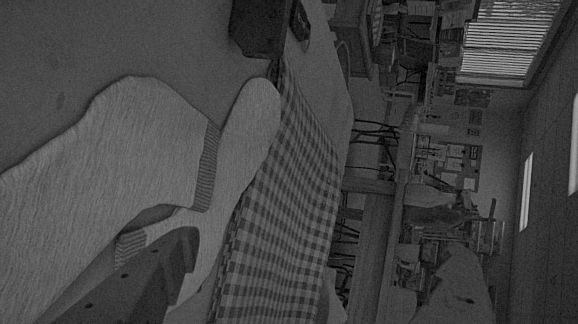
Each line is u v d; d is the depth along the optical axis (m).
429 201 1.888
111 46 0.235
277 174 0.477
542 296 5.393
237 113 0.377
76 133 0.212
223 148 0.359
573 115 5.145
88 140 0.219
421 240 7.949
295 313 0.609
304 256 0.621
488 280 7.509
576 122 4.999
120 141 0.242
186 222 0.319
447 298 0.089
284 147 0.479
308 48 0.558
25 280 0.192
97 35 0.224
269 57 0.352
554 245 5.192
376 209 1.943
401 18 4.519
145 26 0.259
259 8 0.348
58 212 0.207
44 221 0.200
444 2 5.513
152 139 0.269
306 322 0.623
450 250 0.105
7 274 0.183
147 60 0.264
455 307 0.087
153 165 0.273
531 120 7.398
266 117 0.421
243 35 0.350
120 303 0.090
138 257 0.105
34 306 0.200
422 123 4.602
